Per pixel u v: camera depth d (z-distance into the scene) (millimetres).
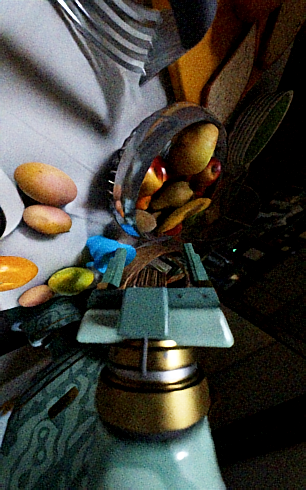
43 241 192
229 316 2149
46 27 85
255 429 1123
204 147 140
